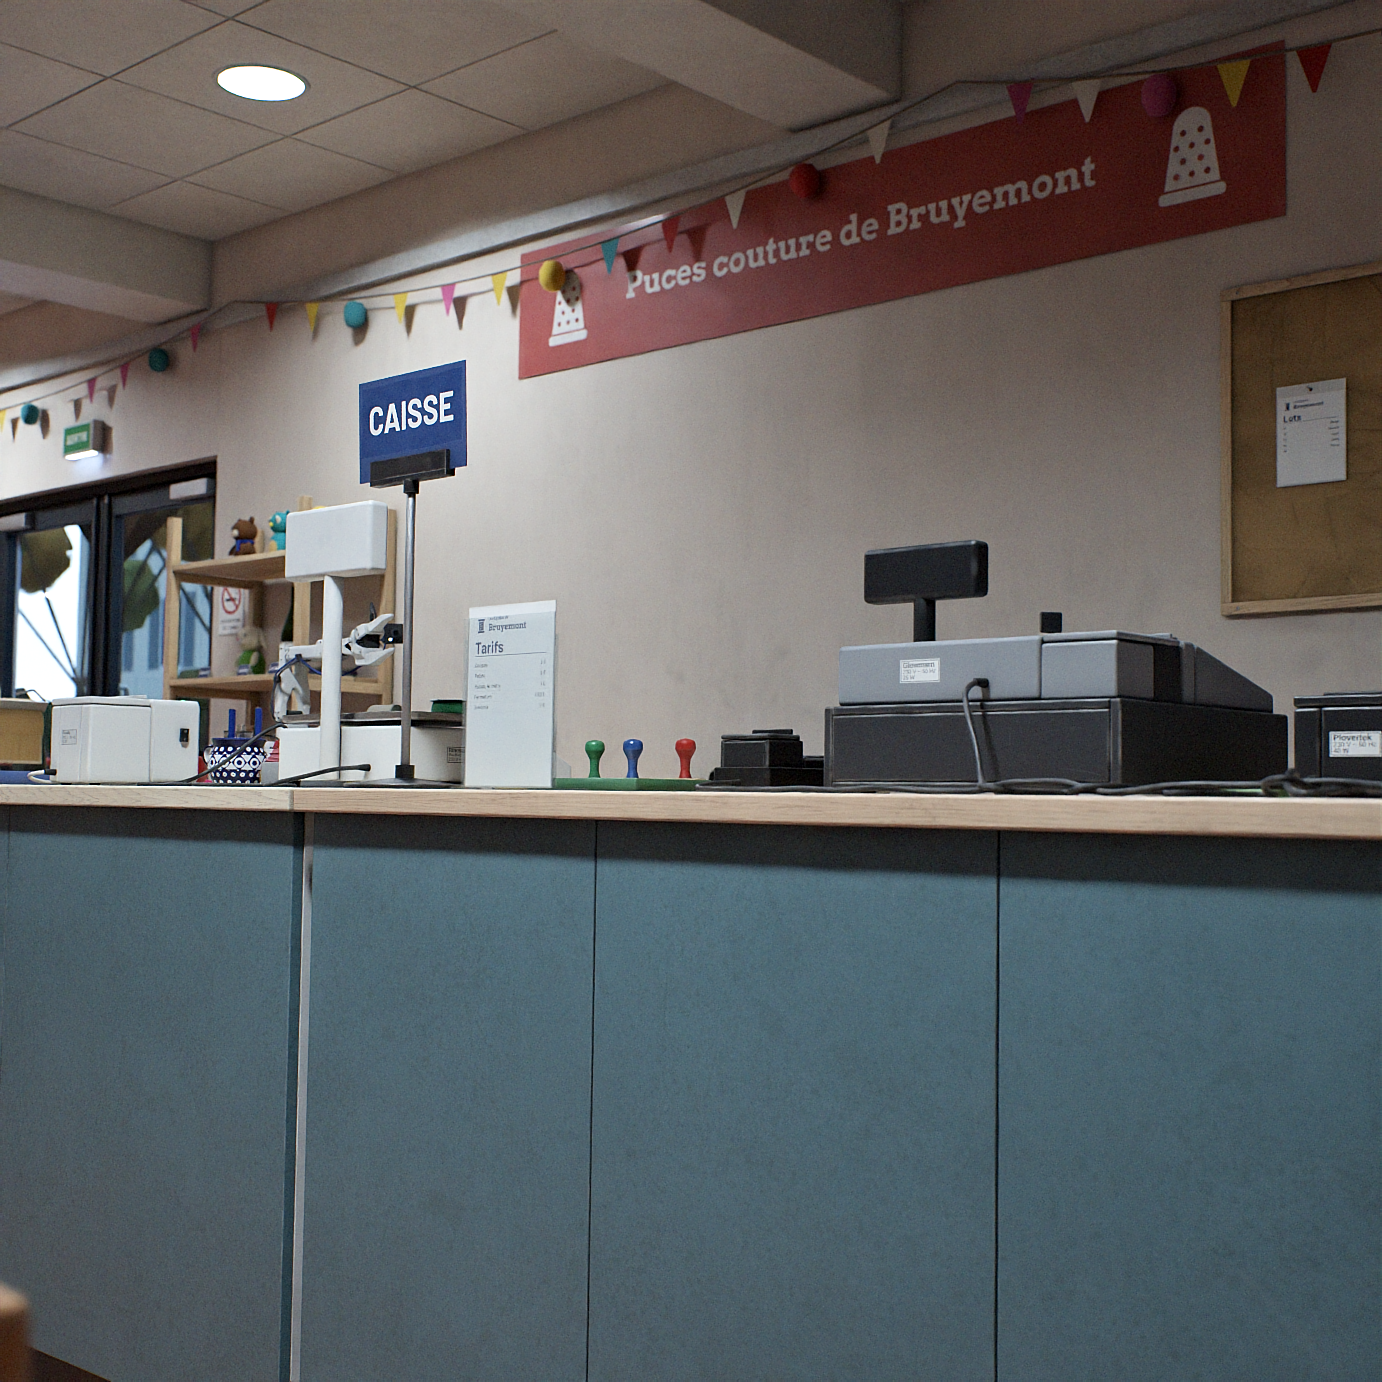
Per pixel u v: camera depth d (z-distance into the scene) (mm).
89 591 7262
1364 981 1378
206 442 6620
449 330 5723
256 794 2327
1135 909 1509
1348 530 3730
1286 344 3840
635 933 1892
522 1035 2000
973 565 1923
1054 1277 1543
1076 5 4244
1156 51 4064
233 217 6379
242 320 6484
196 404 6678
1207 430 3967
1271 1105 1422
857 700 1971
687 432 5011
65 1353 2609
